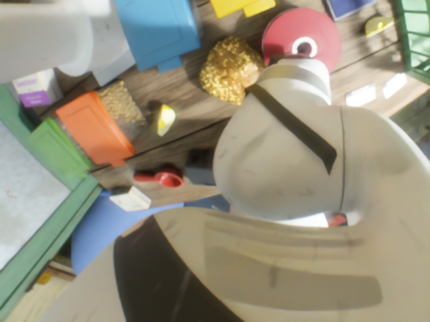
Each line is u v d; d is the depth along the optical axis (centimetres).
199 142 26.7
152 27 14.7
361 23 32.2
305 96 11.3
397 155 5.6
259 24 25.9
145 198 22.9
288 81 12.0
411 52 35.6
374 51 35.2
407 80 41.5
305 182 6.5
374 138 7.0
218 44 22.9
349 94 35.4
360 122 8.6
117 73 16.8
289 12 23.3
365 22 32.5
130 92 19.5
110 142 12.5
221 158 6.7
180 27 16.3
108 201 23.5
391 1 33.4
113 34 13.3
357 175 6.4
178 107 23.9
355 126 8.4
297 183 6.4
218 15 17.8
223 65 22.3
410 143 6.6
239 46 23.8
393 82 39.3
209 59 22.0
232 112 27.9
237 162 6.5
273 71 13.4
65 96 12.2
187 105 24.5
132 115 18.9
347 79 34.5
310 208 6.5
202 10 22.1
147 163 22.8
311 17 24.6
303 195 6.3
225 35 24.4
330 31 26.2
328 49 26.9
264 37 24.5
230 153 6.8
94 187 16.1
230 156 6.7
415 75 37.2
